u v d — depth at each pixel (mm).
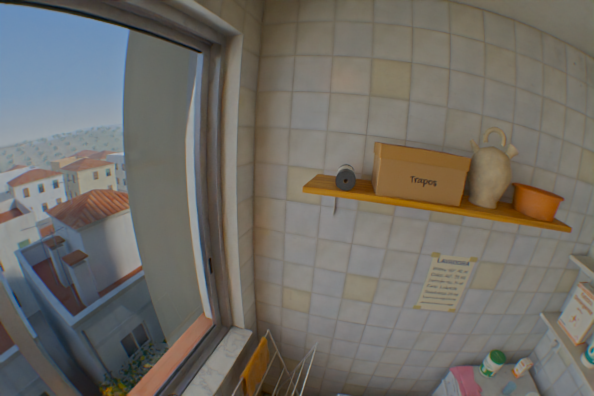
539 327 806
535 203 544
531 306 800
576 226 639
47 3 174
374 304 1029
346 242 980
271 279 1141
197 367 829
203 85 731
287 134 918
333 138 876
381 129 819
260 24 792
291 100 876
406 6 647
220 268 976
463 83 680
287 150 937
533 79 571
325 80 820
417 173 624
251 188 1005
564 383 489
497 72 621
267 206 1031
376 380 1184
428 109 749
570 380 461
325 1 719
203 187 849
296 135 910
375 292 1011
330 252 1012
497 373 819
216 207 889
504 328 873
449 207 606
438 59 681
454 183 605
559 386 511
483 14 561
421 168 618
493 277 834
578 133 546
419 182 630
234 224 924
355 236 962
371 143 843
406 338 1040
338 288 1055
